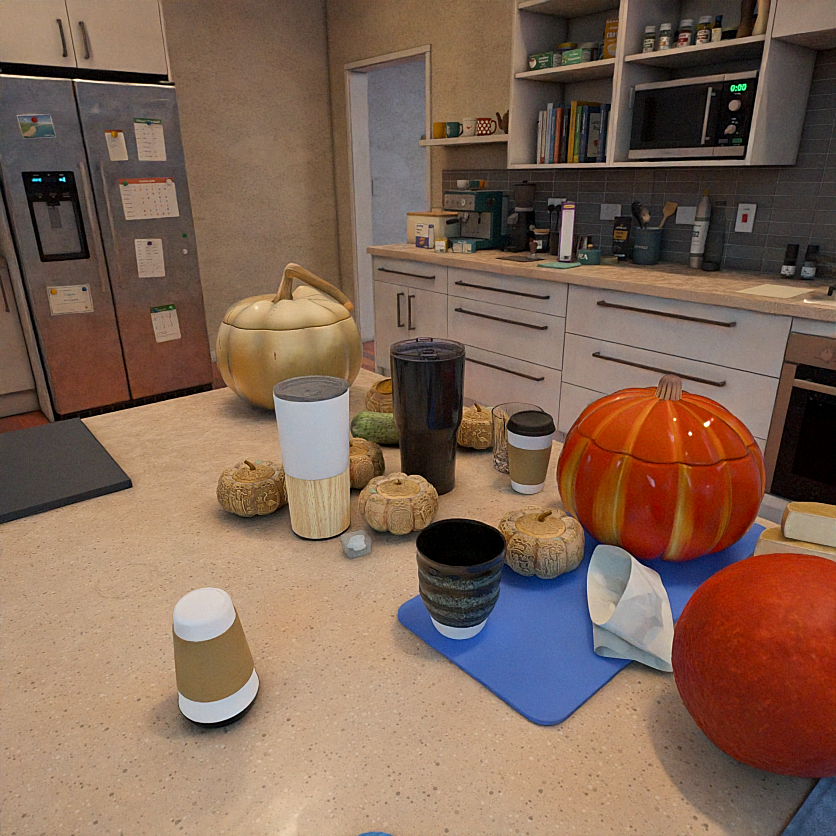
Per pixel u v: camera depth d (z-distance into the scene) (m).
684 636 0.479
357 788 0.472
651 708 0.539
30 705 0.550
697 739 0.509
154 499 0.896
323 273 5.227
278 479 0.836
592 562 0.675
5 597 0.692
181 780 0.480
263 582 0.712
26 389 3.773
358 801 0.463
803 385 2.126
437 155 4.113
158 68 3.535
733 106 2.321
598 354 2.762
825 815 0.444
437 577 0.573
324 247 5.167
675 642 0.494
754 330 2.266
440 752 0.501
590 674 0.570
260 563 0.746
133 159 3.460
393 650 0.608
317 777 0.481
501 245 3.720
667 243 3.052
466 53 3.730
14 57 3.128
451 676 0.576
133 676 0.581
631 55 2.582
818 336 2.115
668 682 0.566
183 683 0.507
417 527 0.784
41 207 3.305
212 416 1.200
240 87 4.414
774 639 0.419
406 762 0.493
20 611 0.669
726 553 0.746
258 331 1.116
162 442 1.087
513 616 0.645
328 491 0.766
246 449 1.055
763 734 0.417
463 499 0.886
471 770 0.486
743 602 0.447
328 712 0.539
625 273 2.779
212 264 4.629
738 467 0.666
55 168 3.247
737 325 2.308
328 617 0.654
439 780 0.478
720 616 0.452
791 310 2.134
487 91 3.677
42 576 0.727
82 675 0.582
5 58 3.108
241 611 0.665
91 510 0.869
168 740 0.514
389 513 0.770
